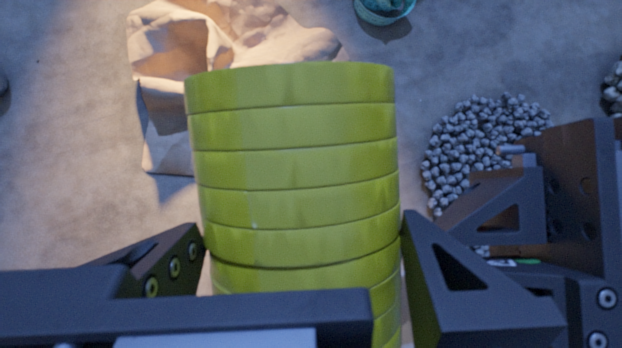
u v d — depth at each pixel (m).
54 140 0.368
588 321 0.114
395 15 0.450
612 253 0.116
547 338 0.092
